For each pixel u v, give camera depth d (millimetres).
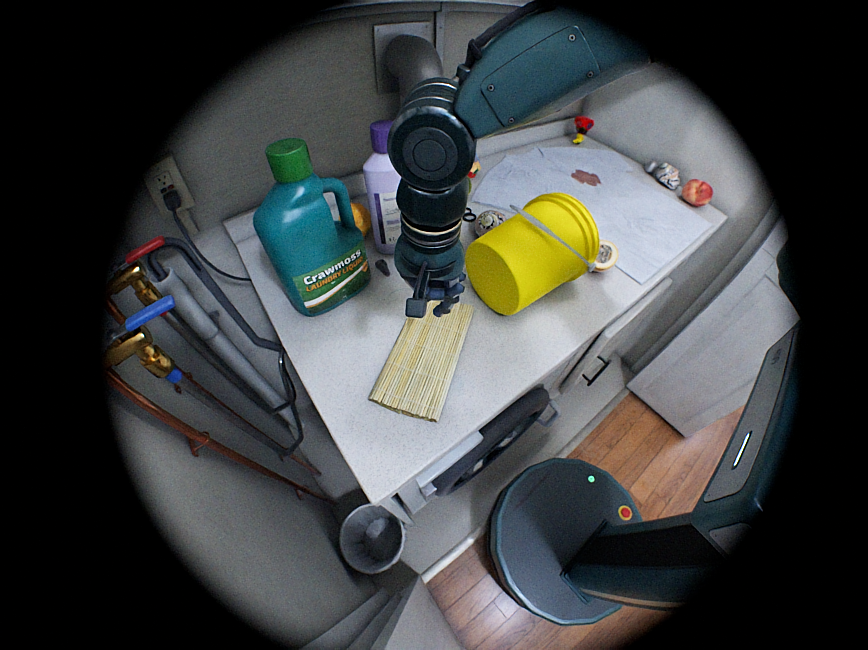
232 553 388
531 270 494
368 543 1086
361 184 800
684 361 1194
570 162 1006
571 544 918
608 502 994
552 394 1245
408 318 575
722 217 903
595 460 1314
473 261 560
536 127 1044
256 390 989
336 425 460
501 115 181
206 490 428
